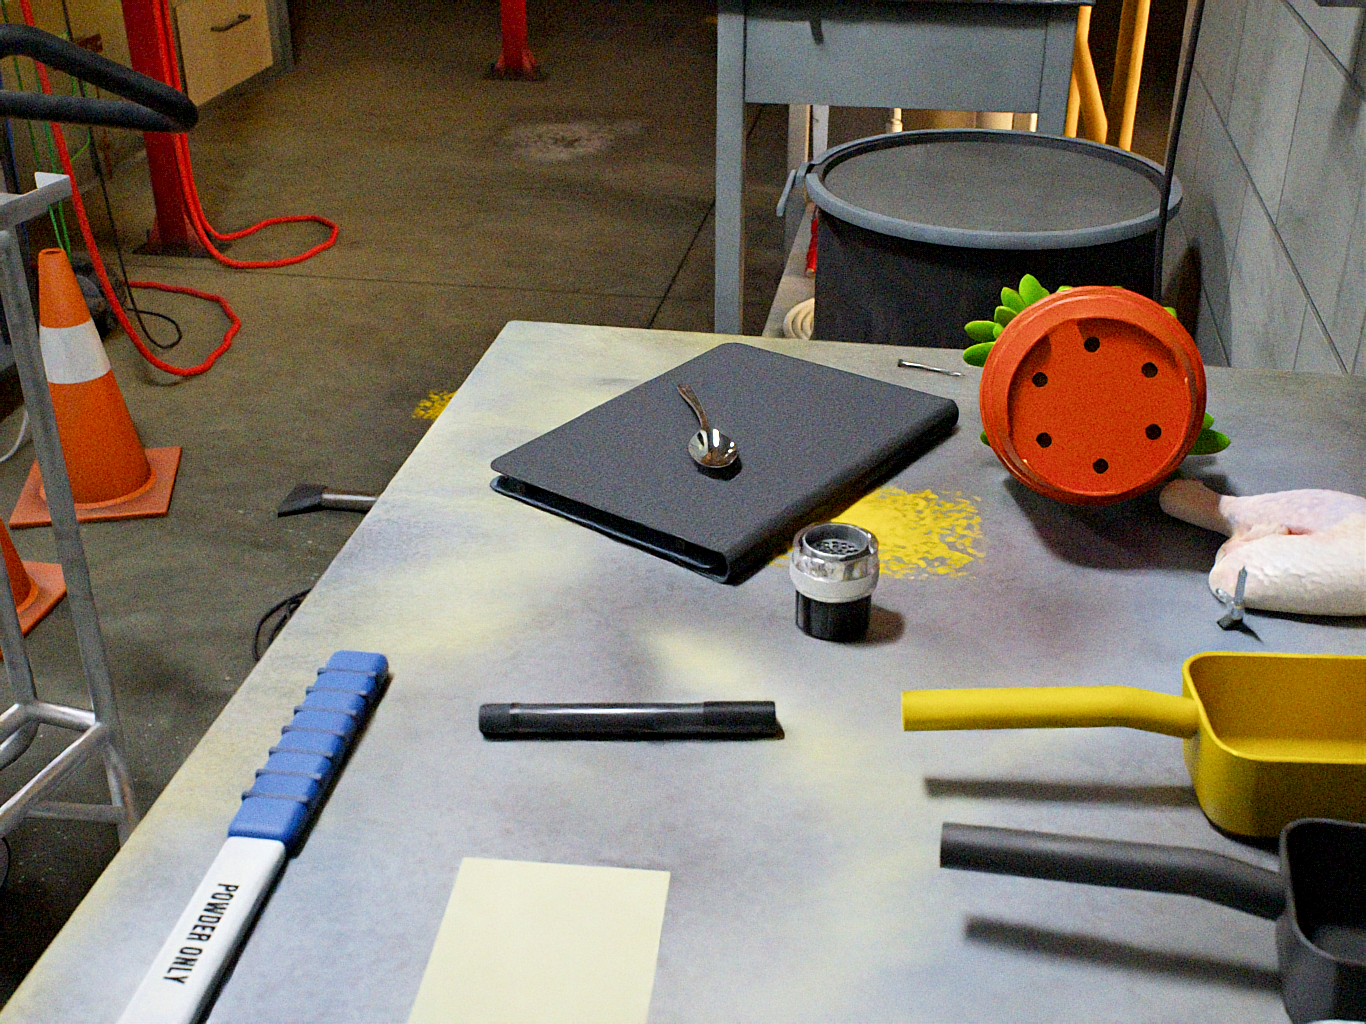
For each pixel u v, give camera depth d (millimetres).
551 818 684
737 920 629
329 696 742
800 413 1005
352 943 618
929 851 663
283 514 2800
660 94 5533
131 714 2277
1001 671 783
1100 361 841
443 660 793
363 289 3819
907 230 1919
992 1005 589
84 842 2030
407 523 919
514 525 917
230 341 3501
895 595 847
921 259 1946
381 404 3227
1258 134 1793
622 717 729
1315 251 1470
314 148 4930
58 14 4395
